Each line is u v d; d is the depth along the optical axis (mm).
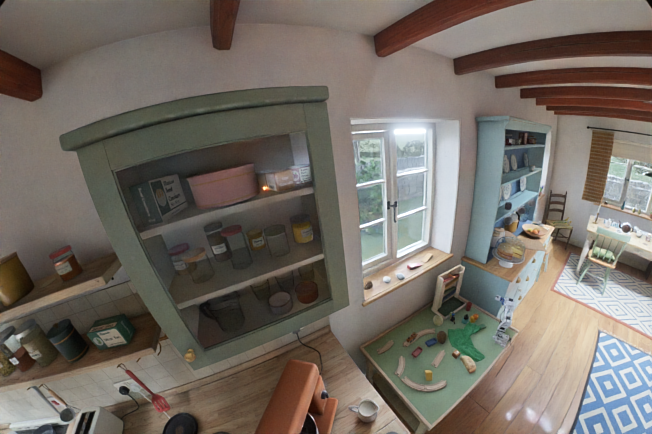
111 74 426
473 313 1497
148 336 581
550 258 2613
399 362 1249
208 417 754
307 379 626
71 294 384
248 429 712
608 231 1489
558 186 2801
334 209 590
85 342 505
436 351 1275
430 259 1581
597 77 632
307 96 437
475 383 1001
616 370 894
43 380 352
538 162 1825
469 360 1113
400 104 948
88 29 278
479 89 1200
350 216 1023
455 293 1613
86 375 608
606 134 1760
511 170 1768
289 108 447
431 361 1216
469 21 573
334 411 746
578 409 845
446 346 1292
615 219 1985
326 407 763
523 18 456
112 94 451
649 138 1197
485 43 743
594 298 1668
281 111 442
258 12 504
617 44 289
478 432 1052
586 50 415
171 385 836
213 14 376
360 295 1244
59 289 371
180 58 512
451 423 1176
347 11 563
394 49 731
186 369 852
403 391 1074
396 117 963
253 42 592
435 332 1421
